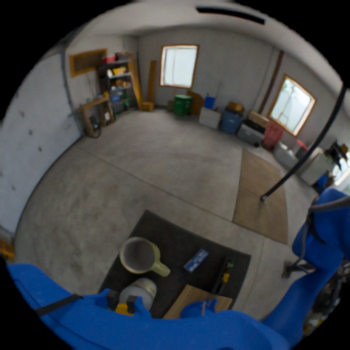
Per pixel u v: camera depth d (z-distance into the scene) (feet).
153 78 7.589
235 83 5.892
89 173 4.652
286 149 6.532
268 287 2.477
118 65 4.793
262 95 5.518
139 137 6.626
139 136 6.696
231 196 4.818
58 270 1.709
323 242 0.196
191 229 3.850
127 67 5.860
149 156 5.654
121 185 4.506
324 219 0.193
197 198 4.578
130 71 6.137
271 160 7.299
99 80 4.546
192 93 8.253
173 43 3.916
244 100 6.788
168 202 4.341
